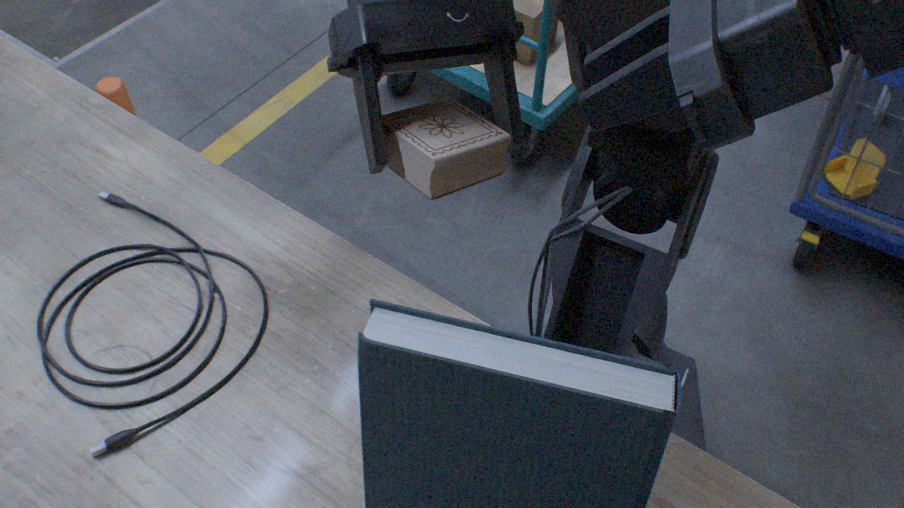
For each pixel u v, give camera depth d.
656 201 1.059
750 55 0.391
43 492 0.685
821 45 0.393
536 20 2.306
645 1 0.797
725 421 1.851
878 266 2.202
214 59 2.691
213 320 0.815
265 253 0.879
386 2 0.495
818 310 2.087
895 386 1.939
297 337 0.806
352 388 0.769
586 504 0.513
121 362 0.776
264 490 0.696
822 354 1.993
